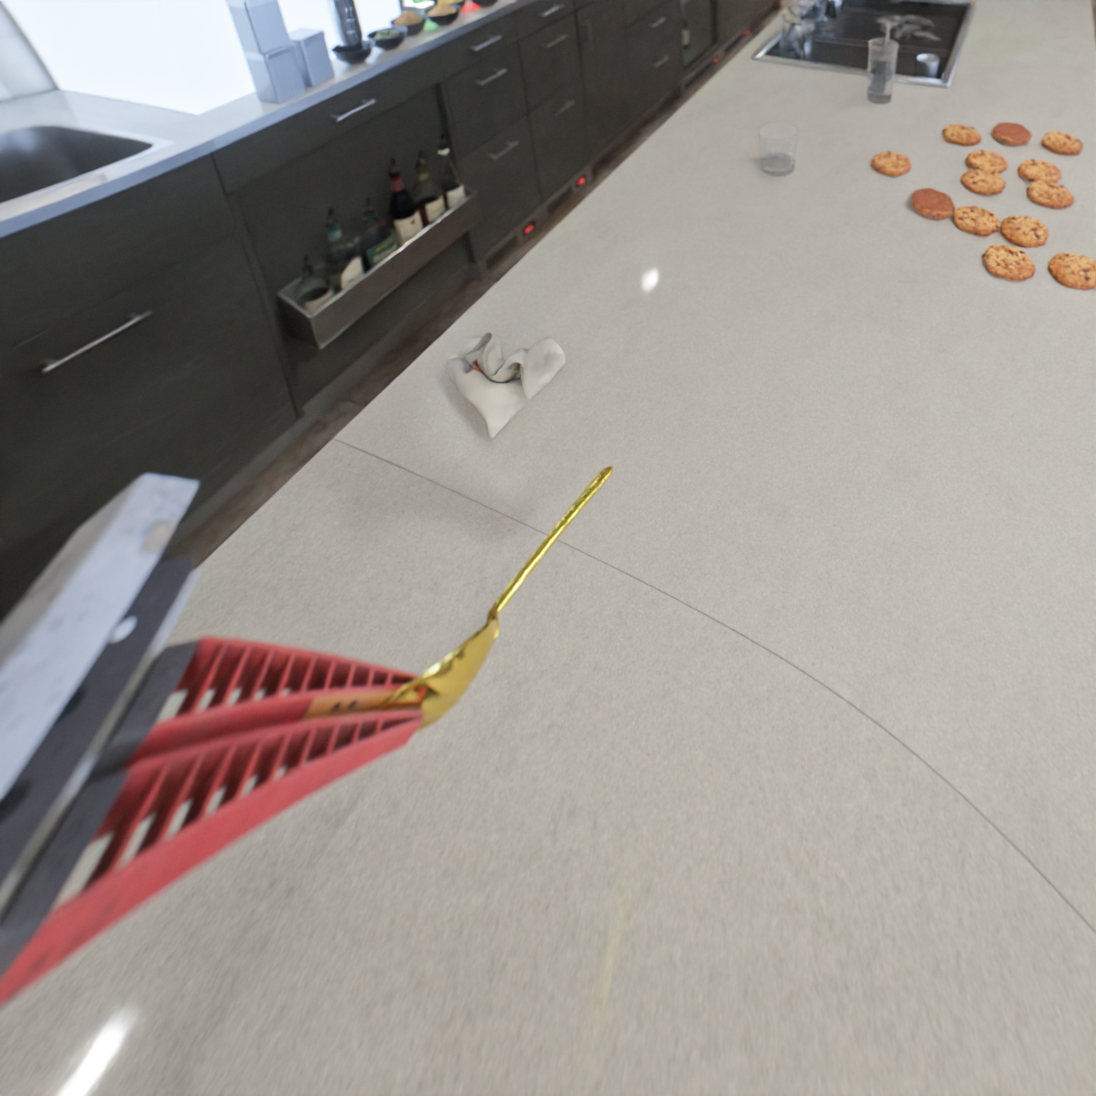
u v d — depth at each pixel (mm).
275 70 1834
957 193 1399
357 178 2147
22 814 377
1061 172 1436
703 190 1428
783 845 628
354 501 862
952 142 1570
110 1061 637
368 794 672
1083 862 640
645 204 1390
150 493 392
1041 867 635
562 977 603
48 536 1673
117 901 384
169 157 1631
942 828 638
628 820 638
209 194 1736
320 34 1953
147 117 1817
